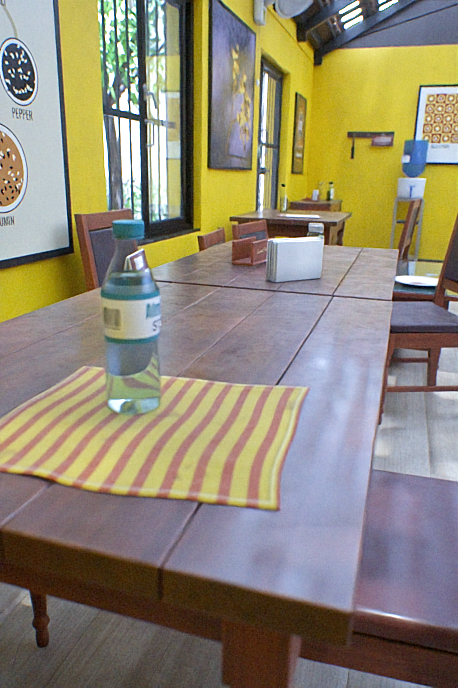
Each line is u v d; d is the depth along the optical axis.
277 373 0.771
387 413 2.498
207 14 3.134
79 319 1.025
